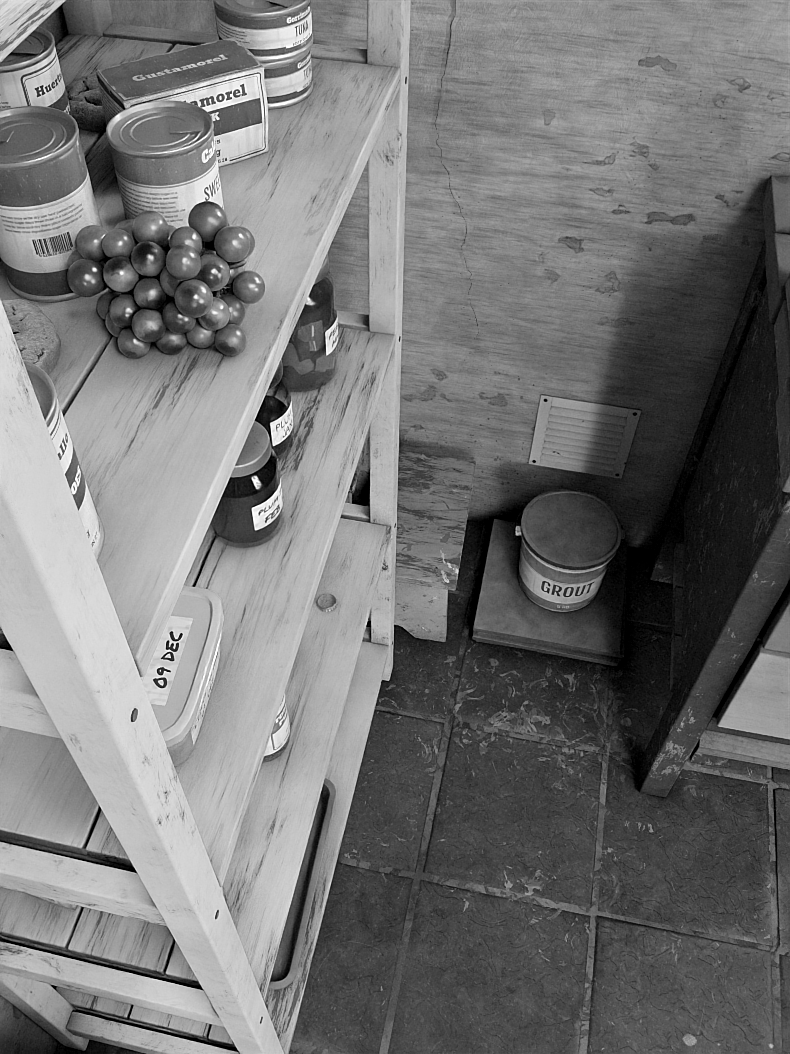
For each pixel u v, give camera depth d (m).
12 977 1.123
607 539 1.778
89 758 0.508
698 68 1.274
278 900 1.101
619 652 1.818
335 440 1.057
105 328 0.661
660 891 1.580
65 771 0.804
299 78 0.855
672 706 1.520
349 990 1.475
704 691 1.402
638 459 1.848
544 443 1.864
